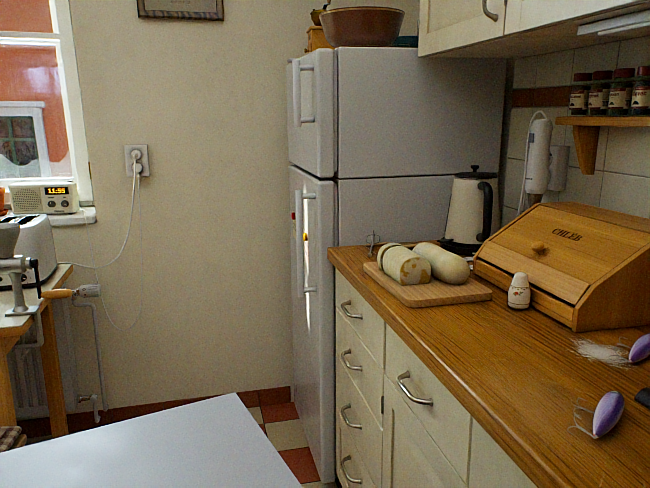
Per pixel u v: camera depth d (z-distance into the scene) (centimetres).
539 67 152.7
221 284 224.6
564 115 143.7
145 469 65.6
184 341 226.6
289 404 242.3
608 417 67.6
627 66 122.6
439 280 123.3
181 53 200.3
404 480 116.3
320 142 156.5
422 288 117.8
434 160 165.8
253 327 232.3
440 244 158.1
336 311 166.1
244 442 70.5
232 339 231.4
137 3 191.5
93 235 208.4
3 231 138.2
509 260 120.6
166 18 195.4
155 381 227.8
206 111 207.1
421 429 104.4
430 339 96.0
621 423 70.4
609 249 103.7
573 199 142.3
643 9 85.2
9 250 141.7
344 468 155.7
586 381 81.0
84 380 220.9
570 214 121.1
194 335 227.0
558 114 146.0
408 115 160.5
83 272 210.8
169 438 71.6
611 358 88.3
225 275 224.0
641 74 112.0
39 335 148.7
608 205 130.4
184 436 72.0
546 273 108.7
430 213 169.7
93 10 190.8
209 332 228.2
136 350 222.8
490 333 98.4
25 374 204.5
